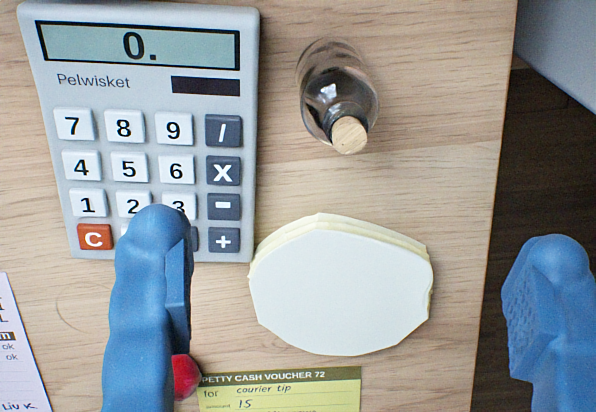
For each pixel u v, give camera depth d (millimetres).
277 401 469
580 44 317
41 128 333
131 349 142
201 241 363
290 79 322
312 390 464
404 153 351
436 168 357
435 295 415
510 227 1287
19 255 381
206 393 461
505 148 1176
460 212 376
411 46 315
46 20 272
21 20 272
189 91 302
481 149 351
